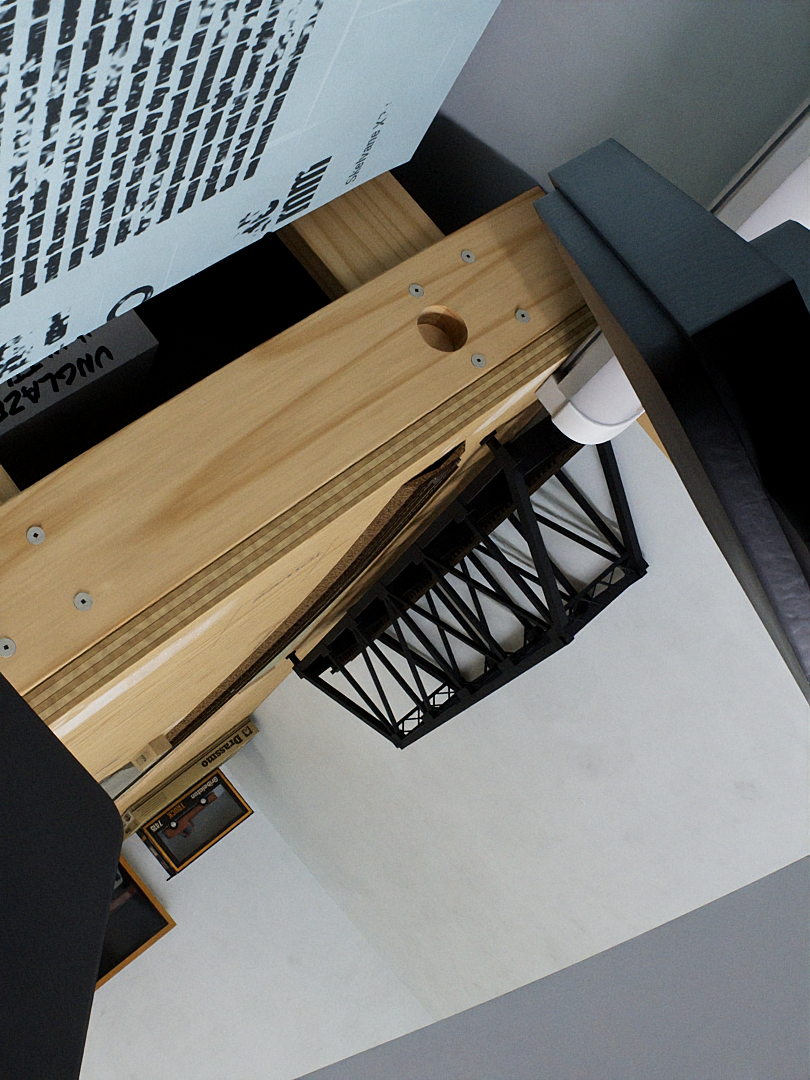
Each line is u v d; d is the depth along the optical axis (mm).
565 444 718
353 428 574
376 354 594
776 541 57
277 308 948
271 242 904
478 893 1277
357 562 716
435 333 634
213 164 489
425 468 622
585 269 67
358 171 611
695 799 884
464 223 739
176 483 534
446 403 597
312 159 556
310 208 610
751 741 799
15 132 368
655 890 1000
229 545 532
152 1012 1525
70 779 102
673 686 831
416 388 594
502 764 1076
